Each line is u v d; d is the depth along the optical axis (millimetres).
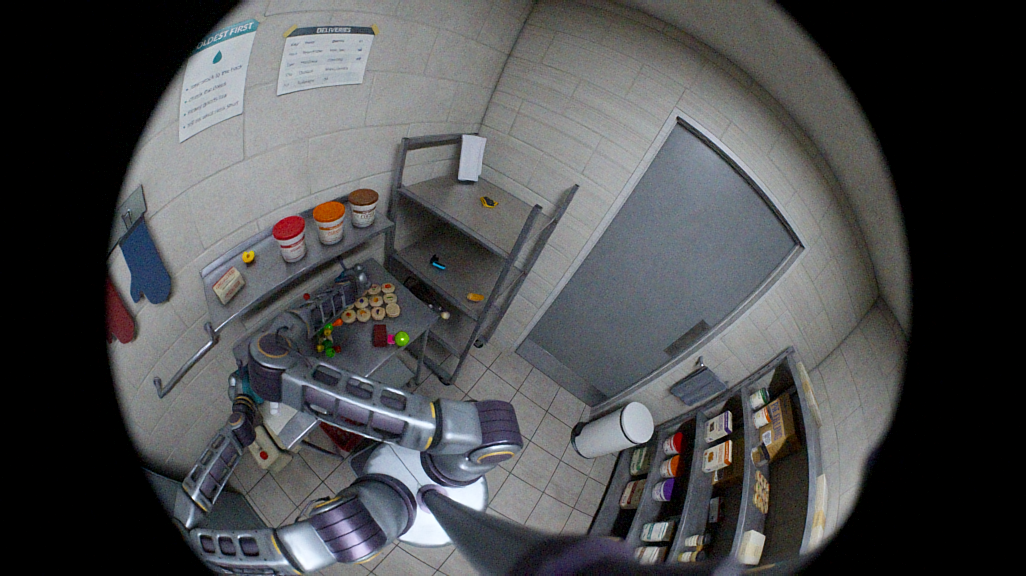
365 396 385
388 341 924
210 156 219
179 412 269
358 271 862
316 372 356
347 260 1044
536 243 1424
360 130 651
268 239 567
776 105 357
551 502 1411
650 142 837
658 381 1455
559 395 2055
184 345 324
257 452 714
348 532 232
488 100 1058
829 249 462
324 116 492
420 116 826
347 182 771
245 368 481
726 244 921
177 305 273
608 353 1666
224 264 433
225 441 243
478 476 530
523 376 2060
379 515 345
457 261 1324
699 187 874
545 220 1162
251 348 269
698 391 1212
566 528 1286
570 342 1795
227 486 509
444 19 477
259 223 517
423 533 423
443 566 892
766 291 817
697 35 372
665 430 1634
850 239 322
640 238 1174
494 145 1211
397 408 407
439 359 1886
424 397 458
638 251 1215
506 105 1046
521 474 1507
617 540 64
